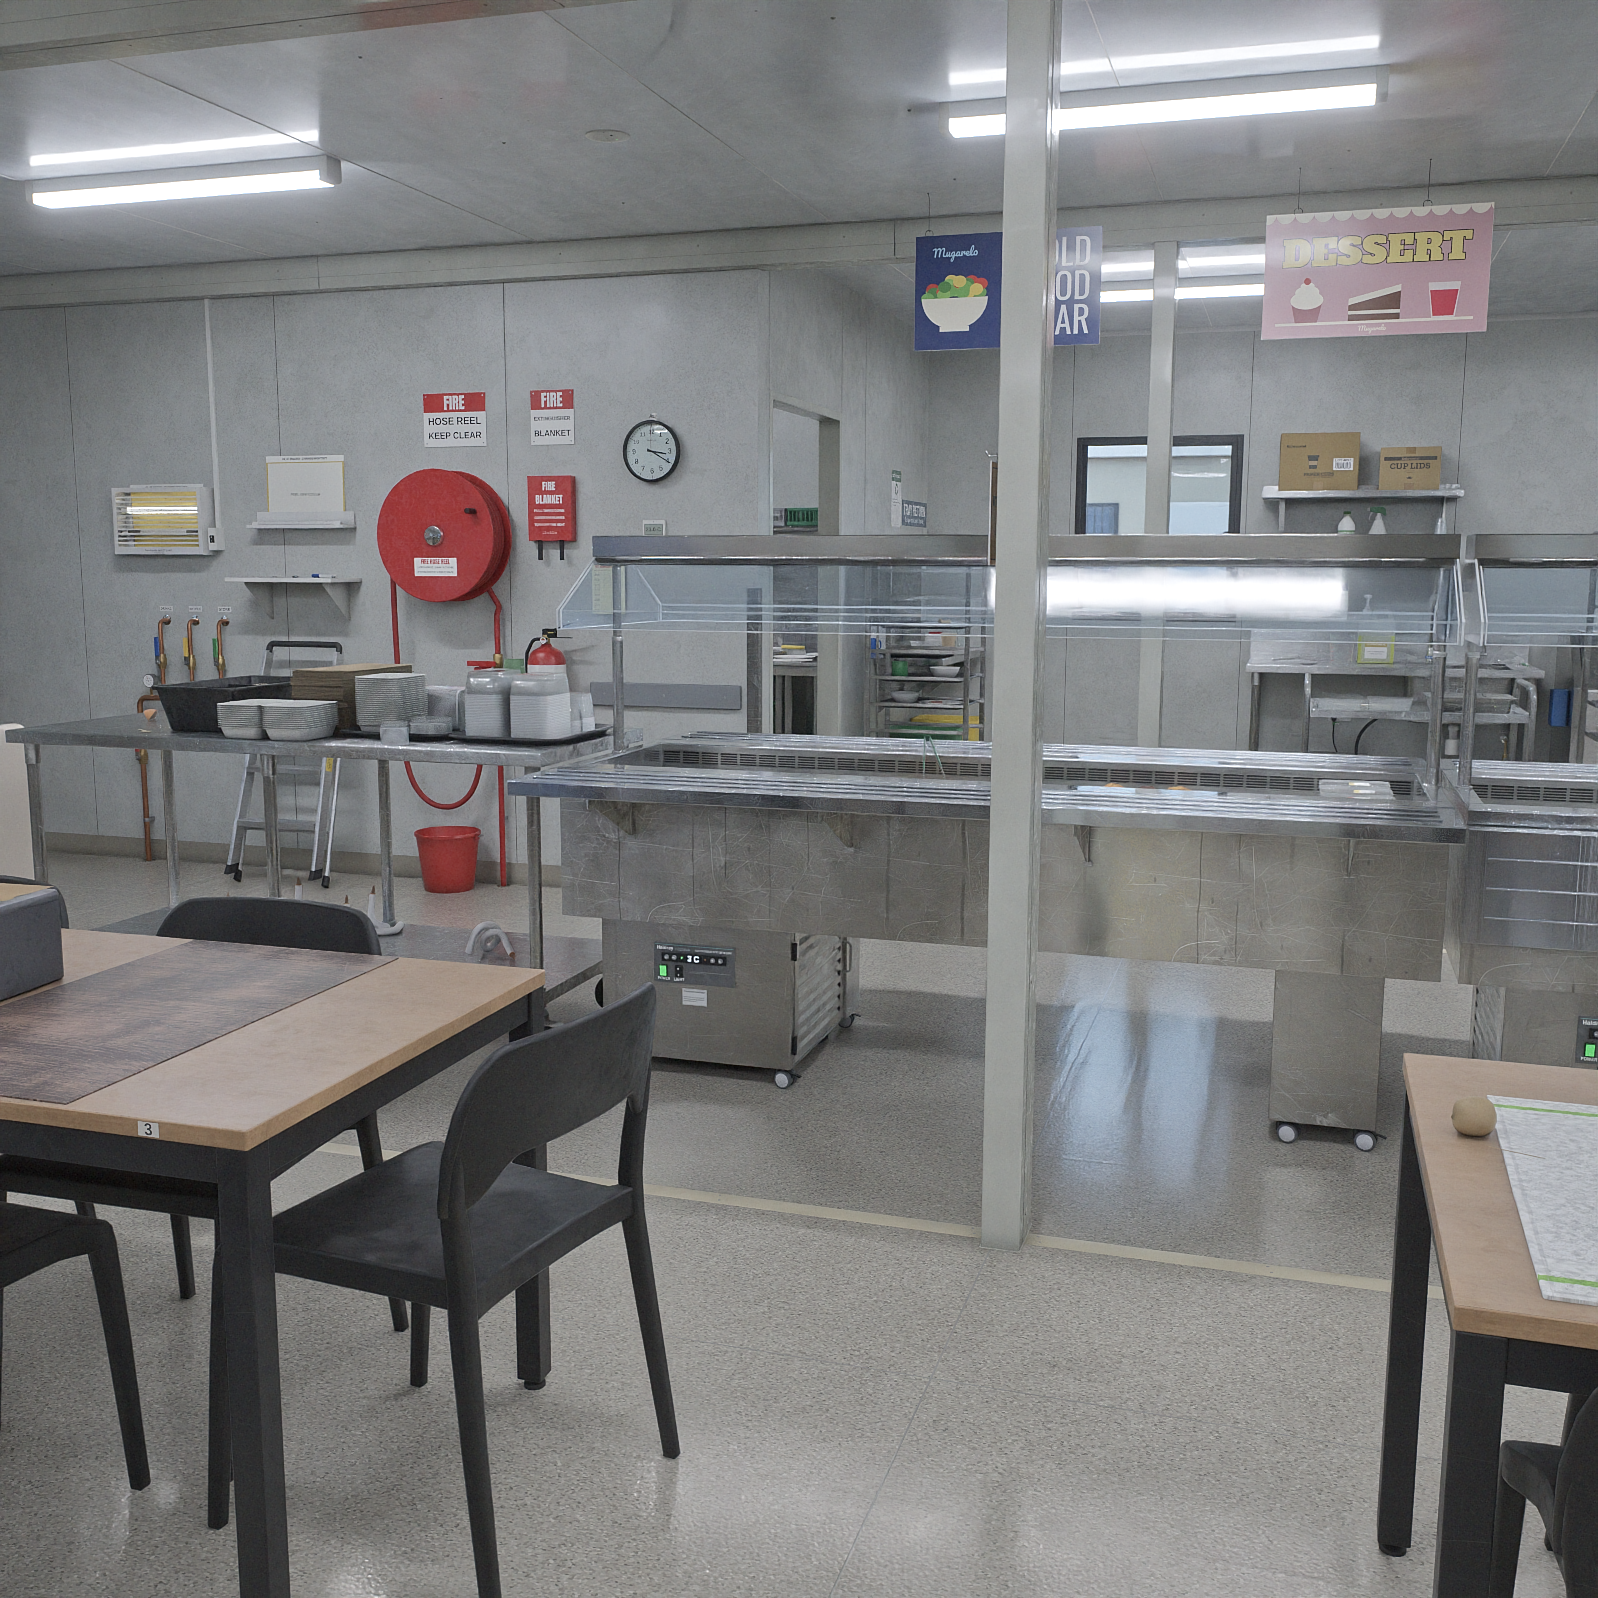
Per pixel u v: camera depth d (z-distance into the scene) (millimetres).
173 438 7180
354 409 6881
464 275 6545
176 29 3470
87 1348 2851
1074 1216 3444
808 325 6914
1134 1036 4761
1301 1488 2432
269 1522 1969
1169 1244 3304
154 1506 2375
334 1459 2501
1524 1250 1568
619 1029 2235
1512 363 8208
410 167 5218
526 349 6600
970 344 5602
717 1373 2771
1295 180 5351
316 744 4469
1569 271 6981
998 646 3096
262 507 7090
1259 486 8667
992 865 3161
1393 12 3722
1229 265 6871
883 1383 2739
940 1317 2980
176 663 7347
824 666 7630
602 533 6613
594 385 6531
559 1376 2759
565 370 6560
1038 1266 3198
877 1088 4280
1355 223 5173
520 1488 2424
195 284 6935
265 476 7063
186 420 7146
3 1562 2241
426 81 4283
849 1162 3750
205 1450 2525
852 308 7556
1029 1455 2519
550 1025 4382
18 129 4772
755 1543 2290
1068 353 8873
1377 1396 2702
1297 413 8556
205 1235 3331
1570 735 7734
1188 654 8907
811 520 9348
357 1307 3011
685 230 6188
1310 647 8679
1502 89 4321
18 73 4225
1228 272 7035
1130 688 9030
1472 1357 1455
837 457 7466
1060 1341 2889
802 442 9407
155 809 7499
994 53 4034
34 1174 2507
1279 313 5282
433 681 6953
